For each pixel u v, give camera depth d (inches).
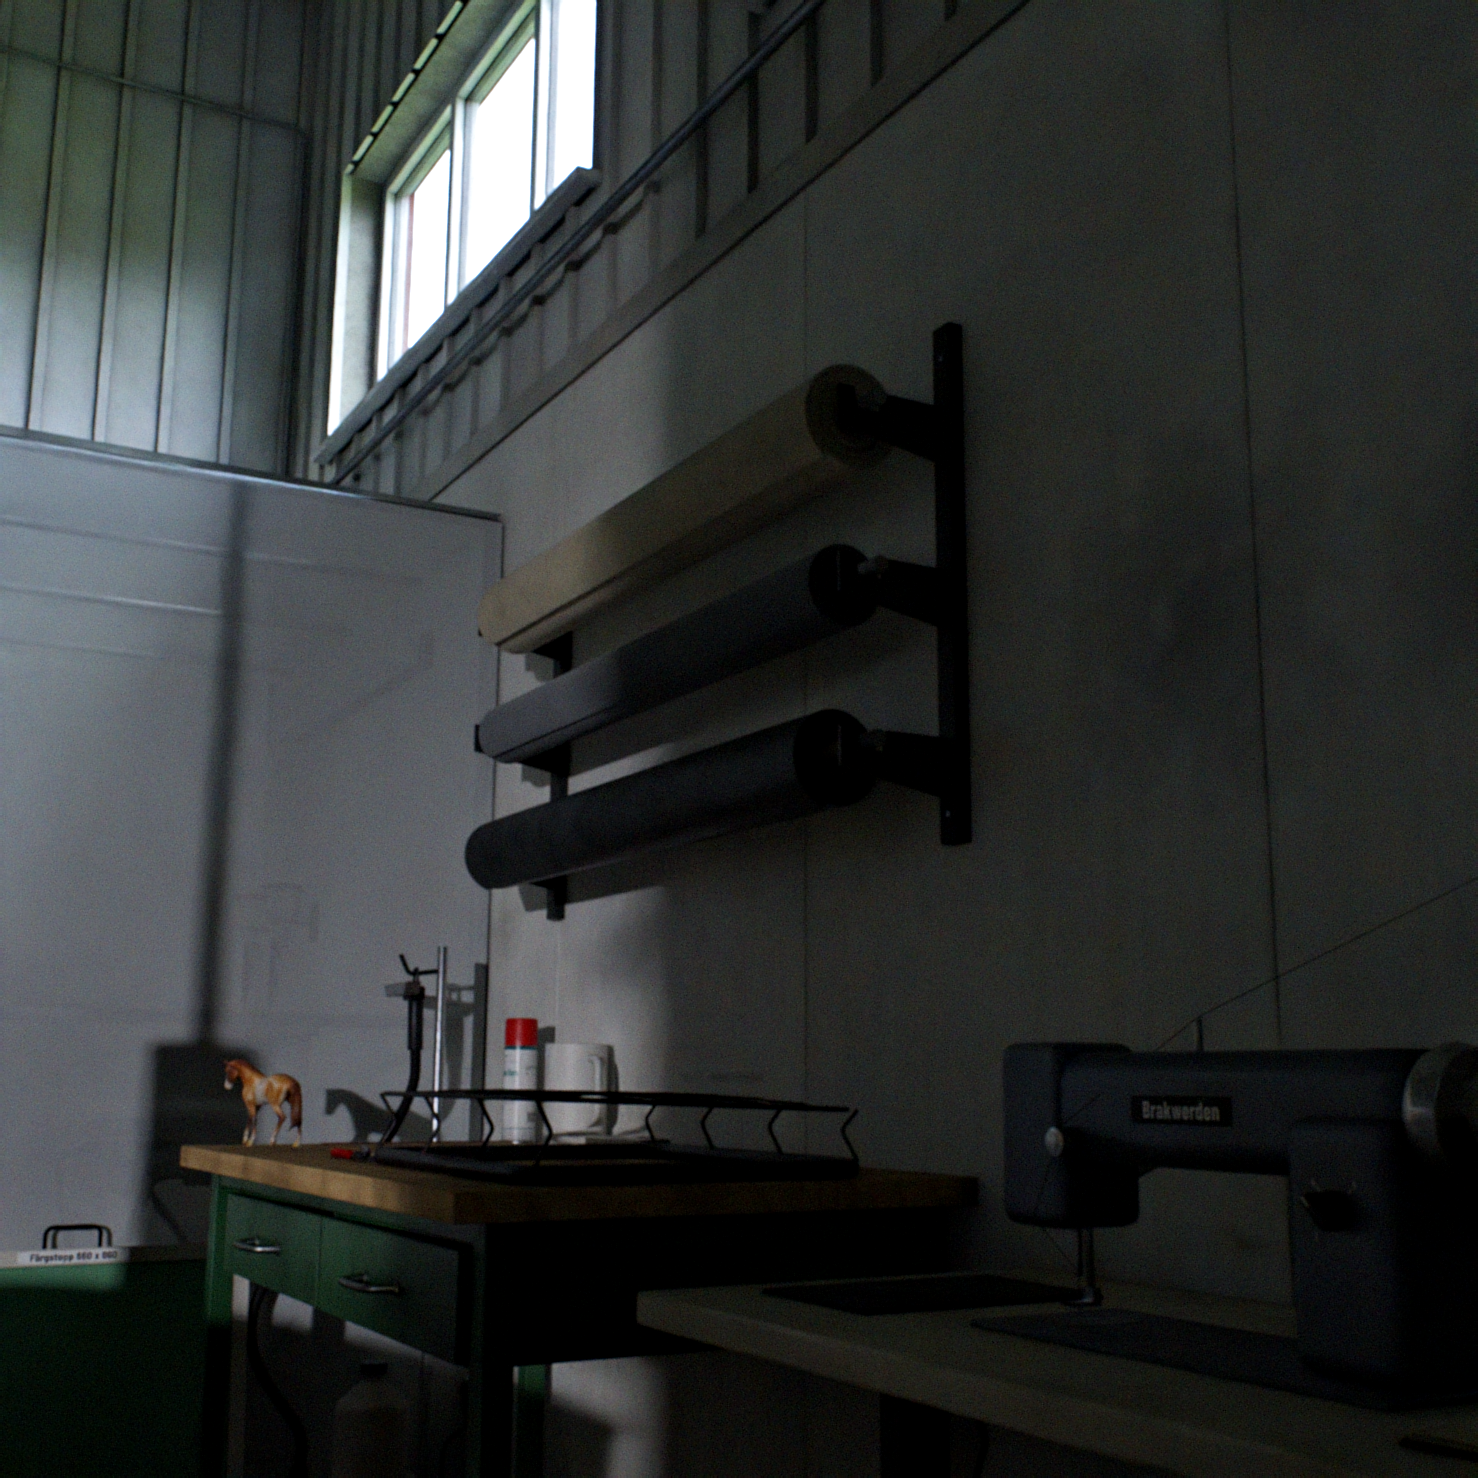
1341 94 74.32
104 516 140.26
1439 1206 49.80
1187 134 82.65
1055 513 88.54
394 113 209.31
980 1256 87.85
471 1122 147.46
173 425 227.61
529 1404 128.57
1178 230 82.53
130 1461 126.55
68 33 228.45
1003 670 91.03
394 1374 140.54
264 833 142.27
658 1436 115.64
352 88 226.26
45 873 133.45
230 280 234.25
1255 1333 59.95
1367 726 69.71
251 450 232.32
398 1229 98.10
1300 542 73.82
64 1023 132.55
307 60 244.93
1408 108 71.03
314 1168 93.45
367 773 147.79
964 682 93.42
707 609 103.83
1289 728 73.31
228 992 138.95
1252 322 77.62
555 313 154.60
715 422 123.23
